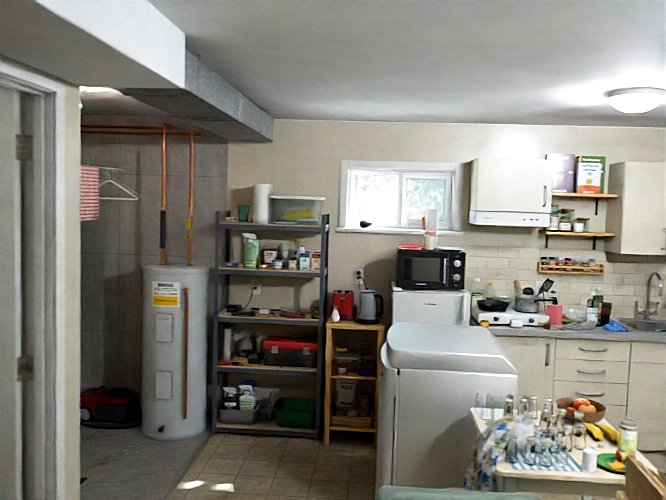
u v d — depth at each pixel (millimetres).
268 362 4417
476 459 2455
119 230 4710
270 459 4011
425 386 3008
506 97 3382
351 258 4604
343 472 3851
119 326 4763
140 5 1855
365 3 1868
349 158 4554
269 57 2612
